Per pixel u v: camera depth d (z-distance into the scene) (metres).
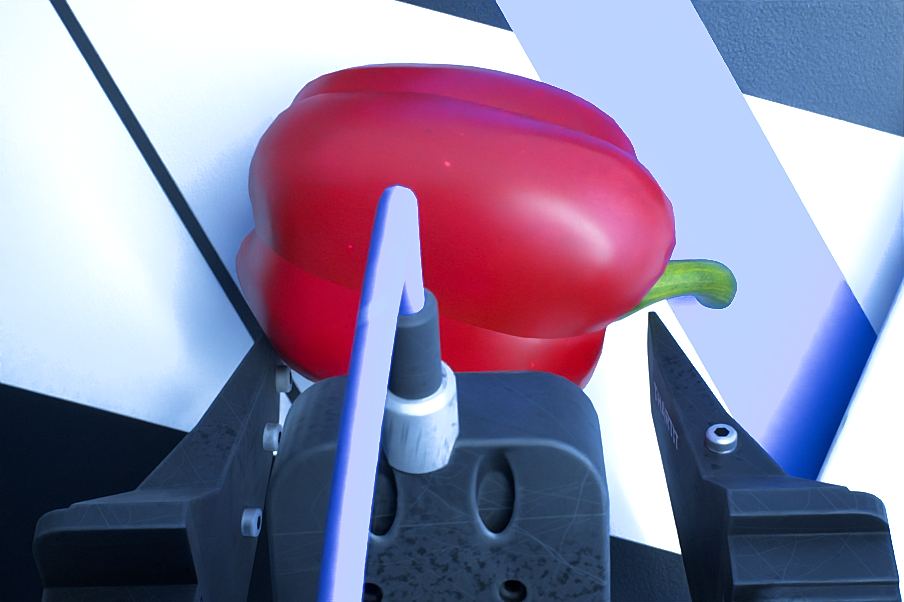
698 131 0.439
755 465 0.369
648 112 0.438
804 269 0.443
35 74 0.441
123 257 0.446
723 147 0.439
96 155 0.443
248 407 0.391
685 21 0.435
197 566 0.357
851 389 0.446
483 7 0.436
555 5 0.436
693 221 0.442
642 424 0.449
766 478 0.362
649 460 0.450
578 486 0.262
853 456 0.425
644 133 0.439
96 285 0.447
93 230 0.445
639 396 0.448
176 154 0.443
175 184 0.444
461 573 0.267
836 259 0.442
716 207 0.441
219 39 0.439
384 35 0.438
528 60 0.438
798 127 0.438
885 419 0.425
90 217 0.445
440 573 0.267
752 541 0.345
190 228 0.445
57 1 0.438
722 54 0.436
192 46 0.439
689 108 0.438
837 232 0.441
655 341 0.404
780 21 0.435
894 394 0.424
